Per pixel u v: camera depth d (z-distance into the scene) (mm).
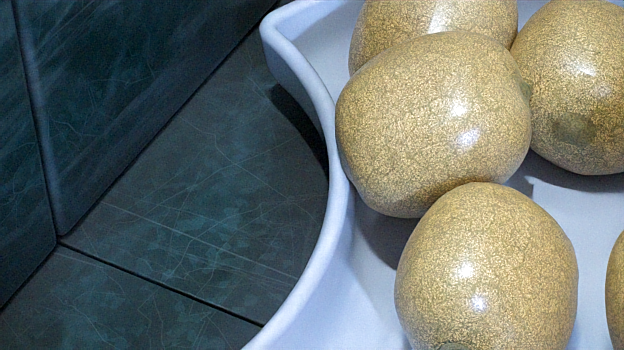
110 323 426
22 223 424
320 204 455
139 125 464
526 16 487
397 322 414
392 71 405
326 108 436
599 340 407
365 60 446
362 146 401
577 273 388
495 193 384
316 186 460
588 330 410
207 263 440
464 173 396
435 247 372
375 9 449
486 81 398
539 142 436
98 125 443
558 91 425
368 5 454
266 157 469
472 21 437
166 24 459
